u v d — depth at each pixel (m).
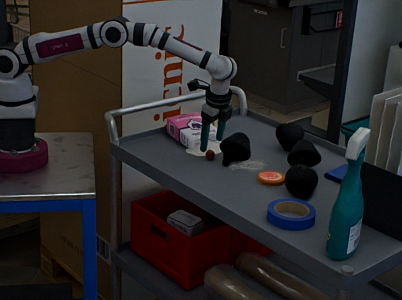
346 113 2.475
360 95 2.495
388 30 2.474
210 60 1.664
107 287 2.420
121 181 2.181
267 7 4.733
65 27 2.238
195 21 2.157
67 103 2.345
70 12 2.192
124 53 2.017
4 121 1.783
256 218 1.573
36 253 2.984
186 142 1.938
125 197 2.212
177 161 1.854
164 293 1.860
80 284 2.744
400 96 1.502
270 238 1.472
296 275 2.003
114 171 1.935
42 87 2.464
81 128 2.307
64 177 1.798
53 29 2.304
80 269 2.557
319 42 4.848
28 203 1.703
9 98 1.753
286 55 4.695
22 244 3.048
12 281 2.778
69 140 2.037
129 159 1.845
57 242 2.662
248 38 4.946
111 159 1.923
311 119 2.728
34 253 2.983
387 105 1.476
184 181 1.738
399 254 1.429
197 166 1.829
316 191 1.722
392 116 1.506
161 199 2.087
